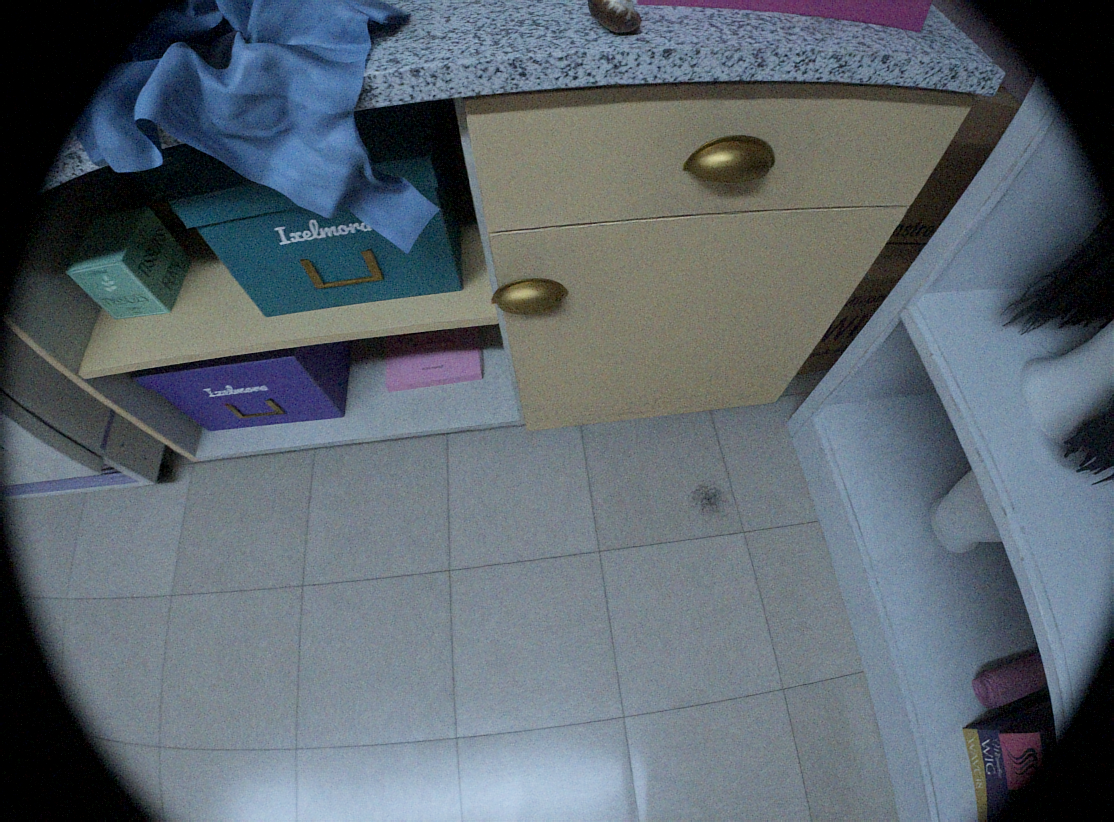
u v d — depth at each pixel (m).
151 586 0.976
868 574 0.887
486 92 0.406
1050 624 0.505
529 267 0.626
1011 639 0.823
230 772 0.824
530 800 0.822
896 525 0.927
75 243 0.697
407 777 0.835
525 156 0.488
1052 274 0.583
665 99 0.451
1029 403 0.632
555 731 0.873
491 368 1.090
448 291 0.755
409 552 1.019
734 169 0.501
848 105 0.468
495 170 0.498
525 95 0.432
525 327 0.731
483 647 0.938
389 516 1.053
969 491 0.785
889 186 0.568
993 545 0.905
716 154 0.496
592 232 0.588
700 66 0.406
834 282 0.724
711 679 0.911
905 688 0.797
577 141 0.481
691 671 0.918
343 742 0.859
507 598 0.979
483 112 0.441
